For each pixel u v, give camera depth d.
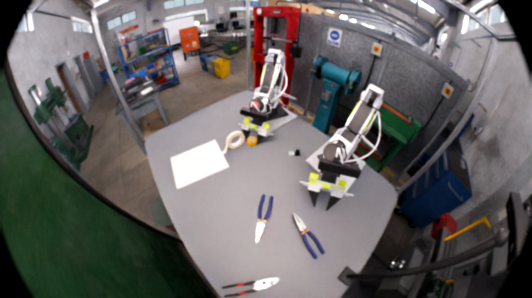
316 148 0.840
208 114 1.033
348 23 1.173
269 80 0.758
